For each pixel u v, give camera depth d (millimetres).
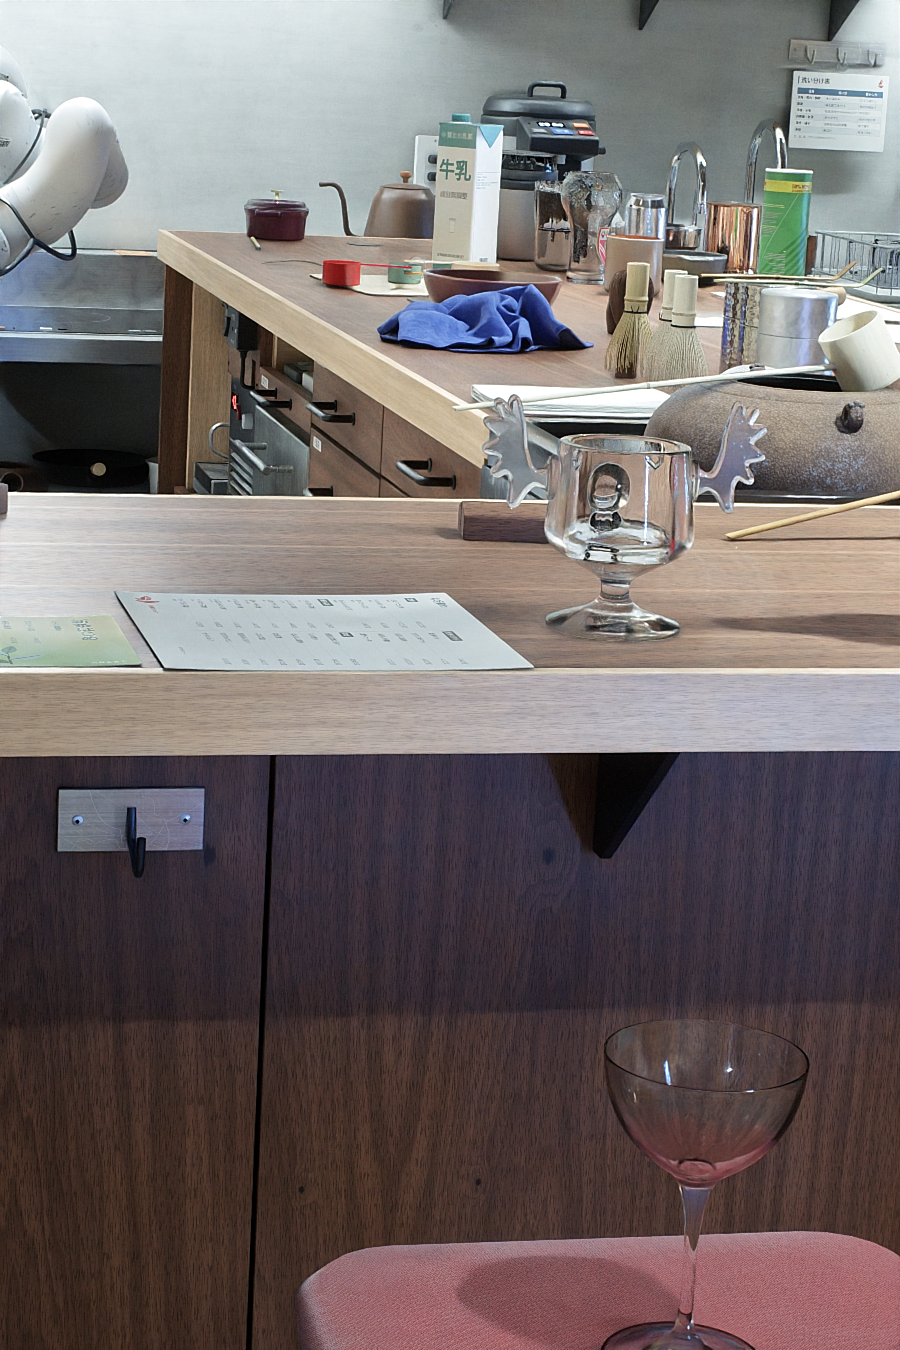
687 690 1633
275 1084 1808
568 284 4120
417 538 2010
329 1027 1808
